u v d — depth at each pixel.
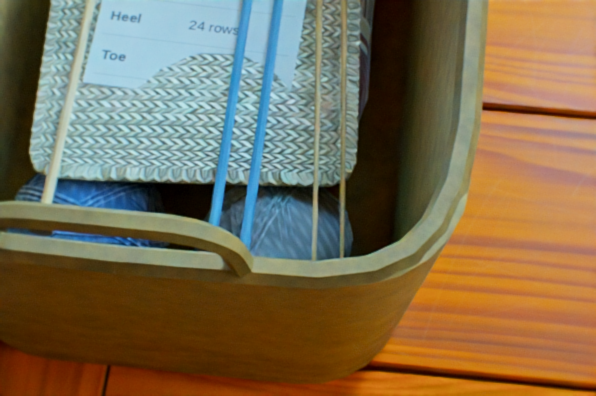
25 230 0.637
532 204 0.721
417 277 0.524
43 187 0.642
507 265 0.704
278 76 0.652
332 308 0.529
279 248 0.621
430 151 0.592
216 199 0.619
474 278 0.701
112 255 0.498
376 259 0.496
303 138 0.637
